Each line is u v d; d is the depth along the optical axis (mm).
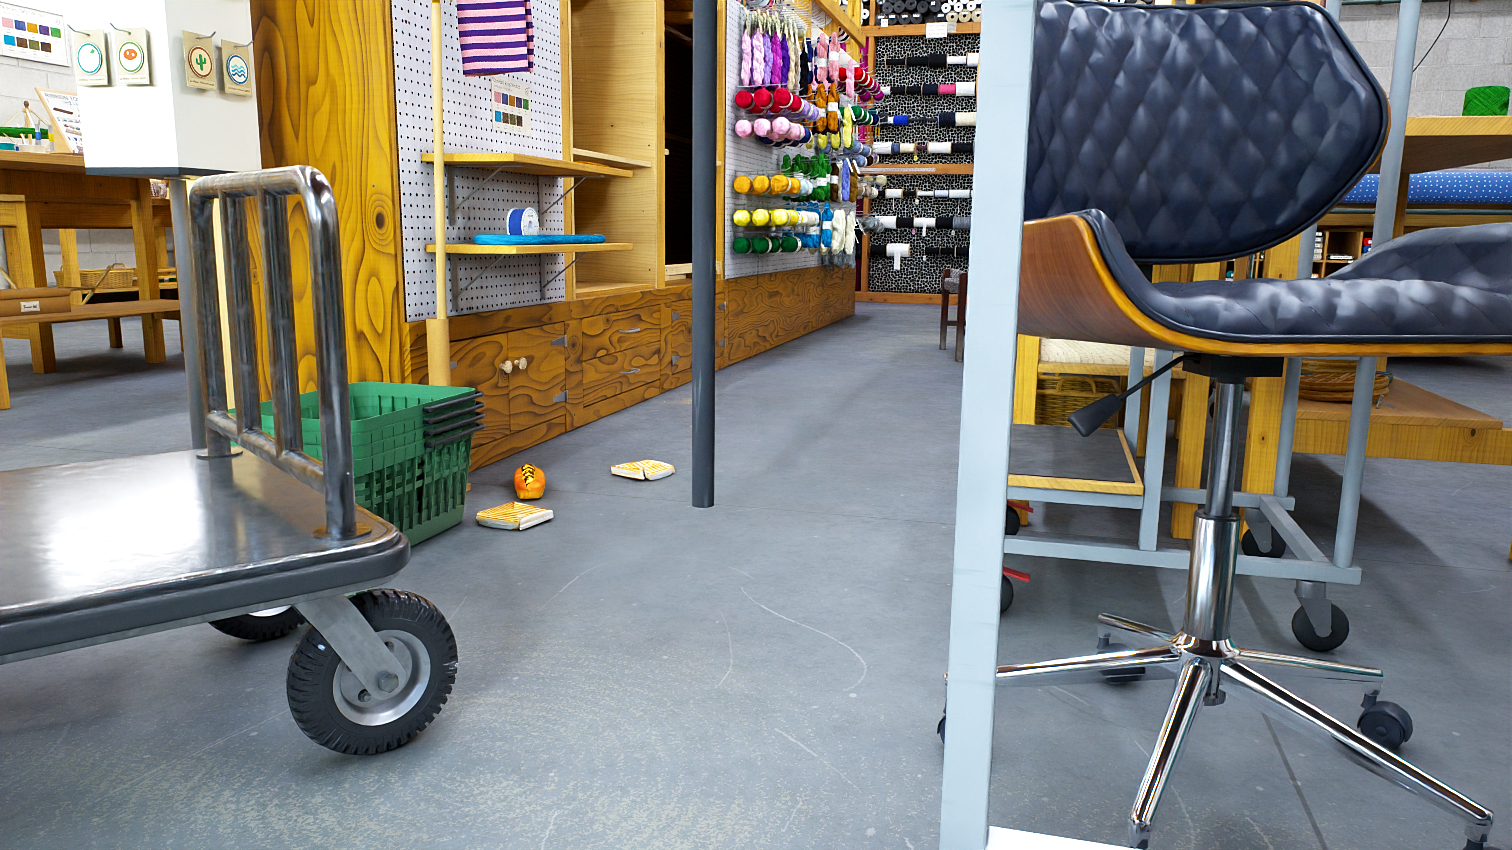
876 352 5578
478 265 2716
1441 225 5090
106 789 1179
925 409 3798
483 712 1380
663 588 1866
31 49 6945
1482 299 953
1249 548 2044
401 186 2372
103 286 7075
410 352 2423
